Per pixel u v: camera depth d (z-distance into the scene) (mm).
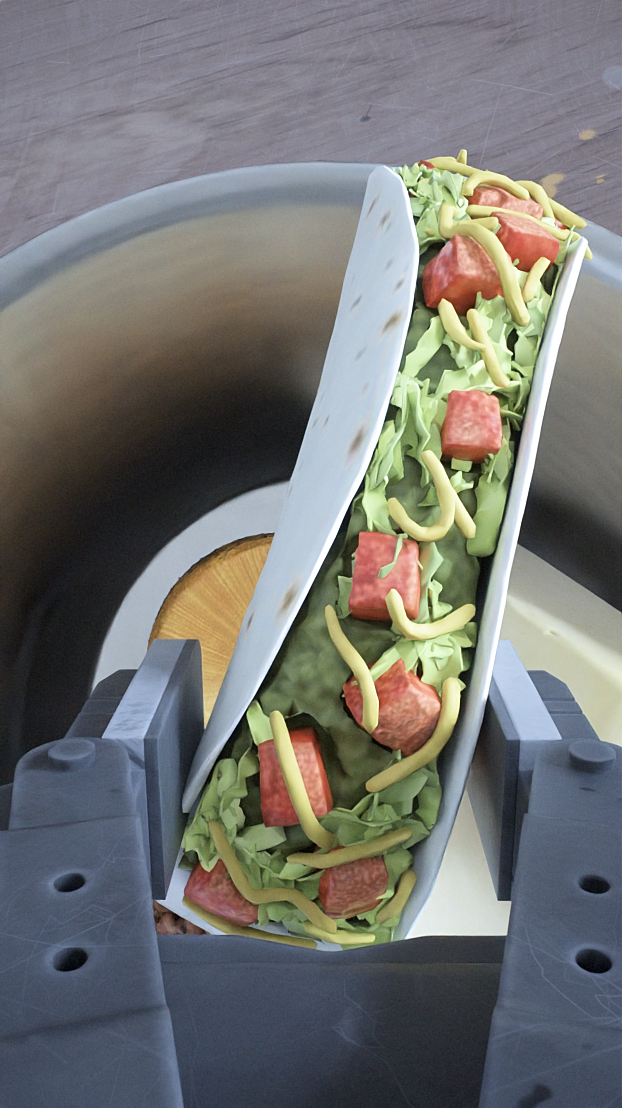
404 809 124
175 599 296
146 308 271
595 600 296
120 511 335
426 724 119
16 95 401
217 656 299
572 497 312
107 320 269
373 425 121
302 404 326
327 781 123
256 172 246
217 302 277
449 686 119
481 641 122
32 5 408
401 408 127
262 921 133
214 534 365
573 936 65
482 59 393
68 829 79
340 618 121
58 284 251
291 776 117
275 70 397
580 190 381
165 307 273
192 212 248
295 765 117
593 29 393
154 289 266
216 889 129
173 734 120
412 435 125
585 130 386
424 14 398
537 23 395
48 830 79
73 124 398
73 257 248
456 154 387
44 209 392
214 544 364
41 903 69
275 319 287
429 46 395
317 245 261
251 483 364
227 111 395
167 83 399
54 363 271
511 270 131
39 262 246
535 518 335
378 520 121
